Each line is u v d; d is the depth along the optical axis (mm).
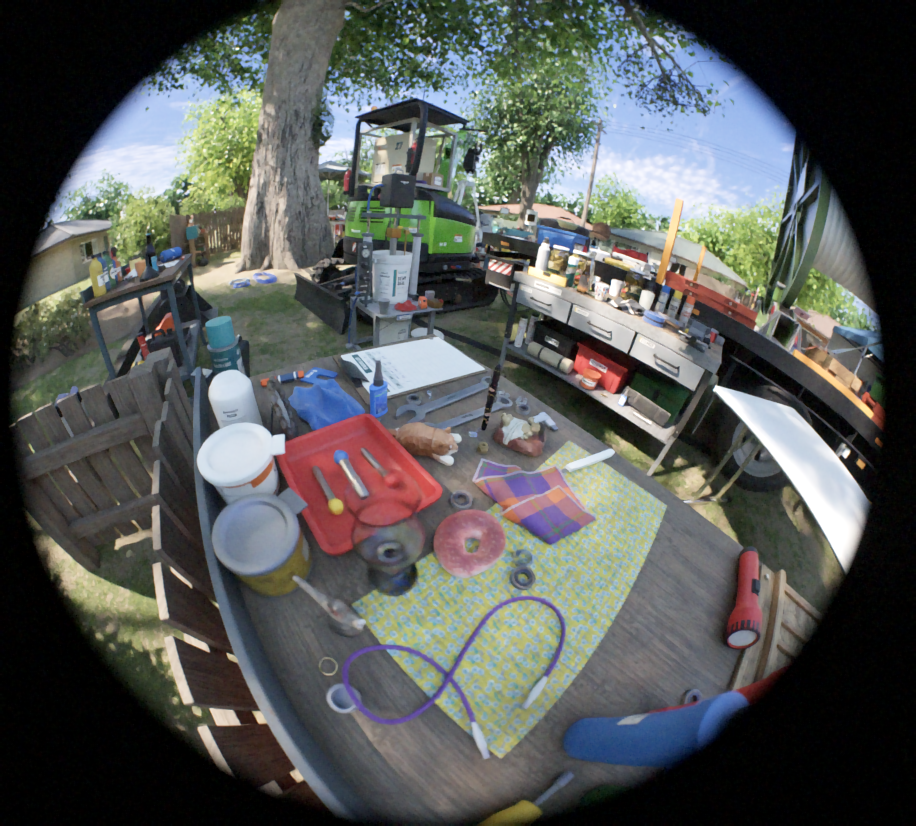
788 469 541
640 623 255
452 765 130
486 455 499
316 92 3609
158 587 216
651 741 70
